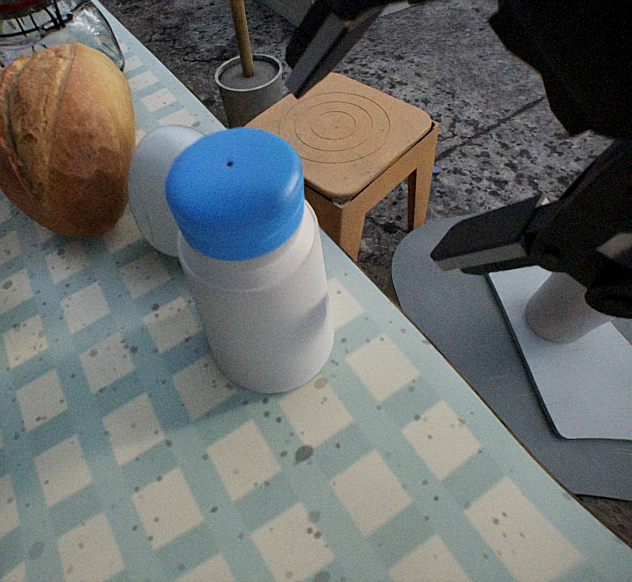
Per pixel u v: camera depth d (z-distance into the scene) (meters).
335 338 0.189
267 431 0.171
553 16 0.069
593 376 0.536
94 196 0.213
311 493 0.156
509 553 0.137
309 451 0.165
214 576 0.145
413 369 0.177
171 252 0.203
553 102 0.077
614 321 0.583
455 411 0.165
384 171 0.651
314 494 0.156
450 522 0.143
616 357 0.546
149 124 0.301
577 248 0.093
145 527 0.157
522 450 0.152
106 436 0.180
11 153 0.202
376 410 0.170
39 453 0.179
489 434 0.157
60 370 0.201
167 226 0.187
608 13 0.066
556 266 0.101
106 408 0.187
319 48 0.108
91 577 0.150
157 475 0.168
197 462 0.169
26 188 0.207
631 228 0.078
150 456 0.172
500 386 0.558
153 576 0.147
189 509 0.159
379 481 0.155
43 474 0.174
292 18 1.758
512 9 0.072
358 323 0.192
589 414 0.513
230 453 0.169
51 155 0.201
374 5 0.086
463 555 0.137
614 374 0.535
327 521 0.150
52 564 0.154
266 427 0.172
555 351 0.561
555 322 0.536
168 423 0.179
